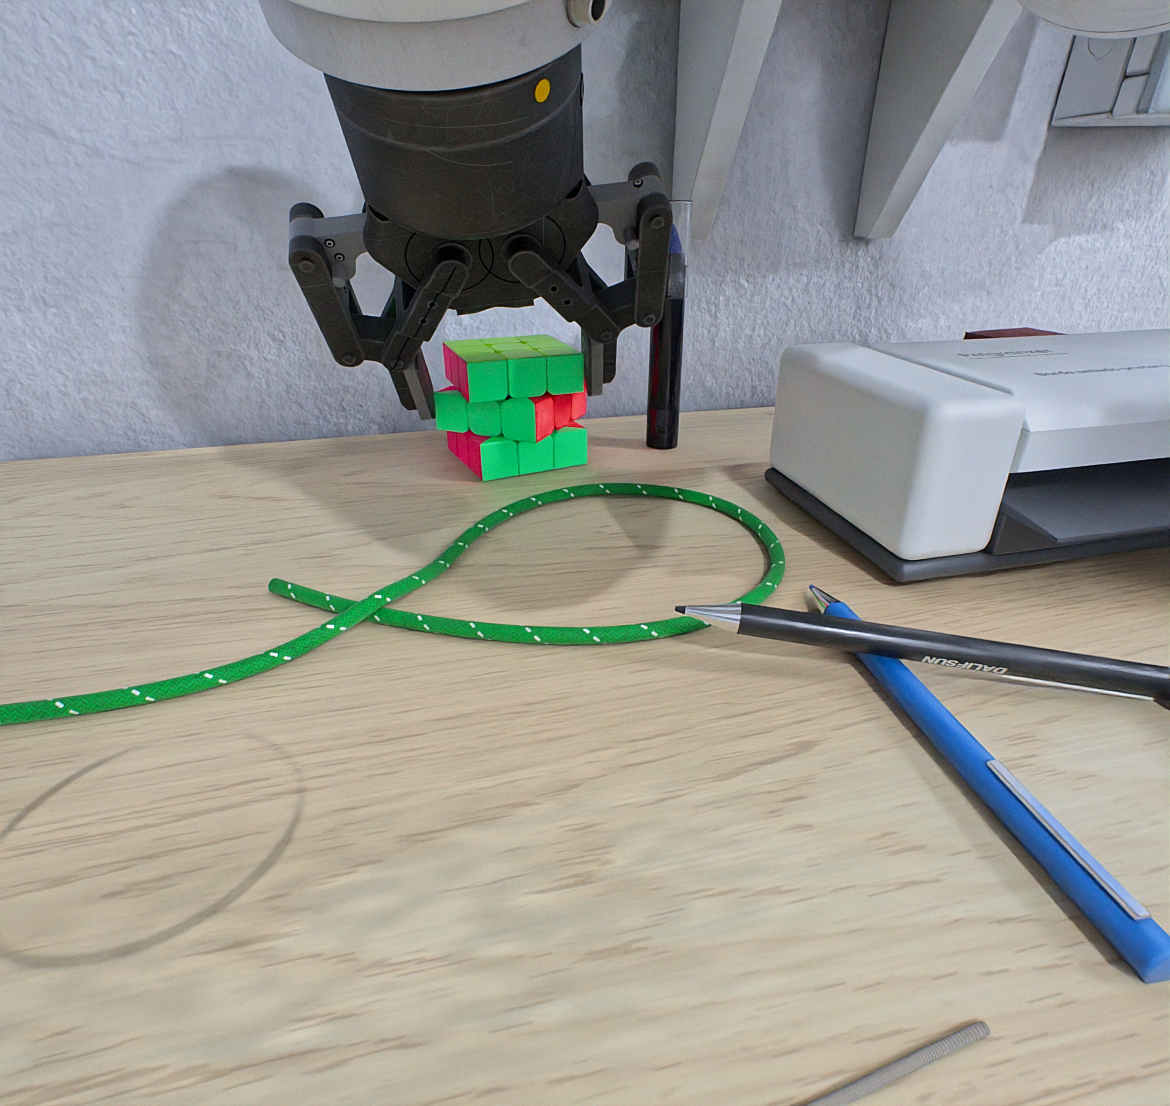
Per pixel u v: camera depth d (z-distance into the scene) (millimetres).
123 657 213
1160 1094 110
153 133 336
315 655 214
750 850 150
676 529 293
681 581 254
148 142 337
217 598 244
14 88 318
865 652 198
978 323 489
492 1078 111
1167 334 323
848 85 400
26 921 136
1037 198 458
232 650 216
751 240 426
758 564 266
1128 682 189
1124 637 222
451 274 254
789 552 275
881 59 396
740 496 325
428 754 176
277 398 401
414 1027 118
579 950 130
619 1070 112
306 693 197
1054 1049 115
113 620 231
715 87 335
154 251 356
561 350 338
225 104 337
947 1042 114
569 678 204
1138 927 126
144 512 310
